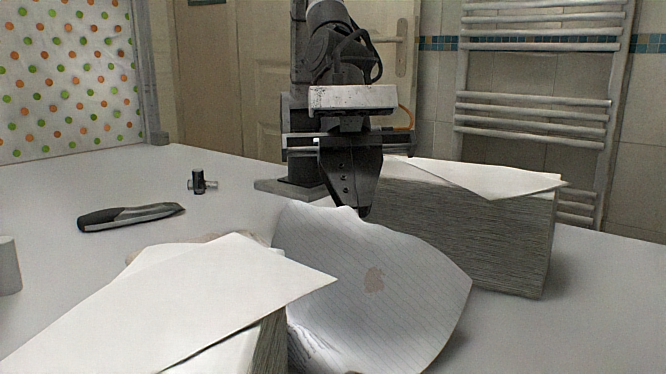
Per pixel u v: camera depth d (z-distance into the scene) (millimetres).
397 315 463
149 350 266
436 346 455
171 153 1320
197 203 915
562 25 1507
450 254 616
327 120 551
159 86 3761
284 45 2045
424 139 1896
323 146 530
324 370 401
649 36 1376
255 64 2193
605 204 1539
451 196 596
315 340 423
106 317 298
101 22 1301
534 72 1588
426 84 1841
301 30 868
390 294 462
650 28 1370
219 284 338
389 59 1718
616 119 1410
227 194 969
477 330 516
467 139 1784
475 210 587
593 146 1436
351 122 528
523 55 1598
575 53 1502
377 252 462
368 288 466
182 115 2886
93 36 1291
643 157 1446
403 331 462
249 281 344
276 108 2158
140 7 1336
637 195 1477
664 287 608
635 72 1414
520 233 568
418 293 465
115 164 1201
